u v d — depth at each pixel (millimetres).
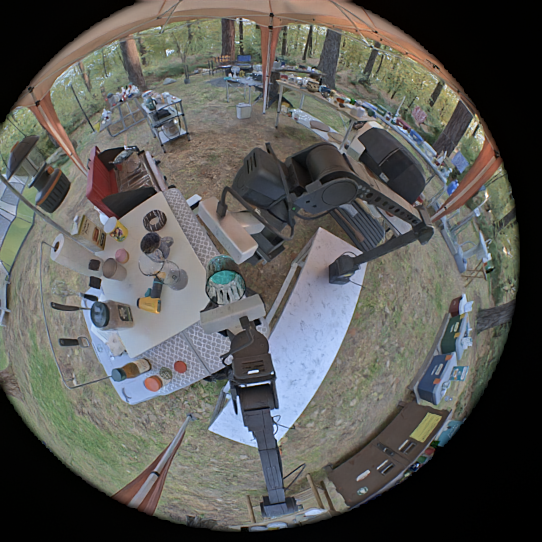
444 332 1014
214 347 546
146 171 934
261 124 2286
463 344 568
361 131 724
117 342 393
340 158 175
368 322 1287
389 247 460
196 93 3069
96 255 591
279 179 196
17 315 1031
